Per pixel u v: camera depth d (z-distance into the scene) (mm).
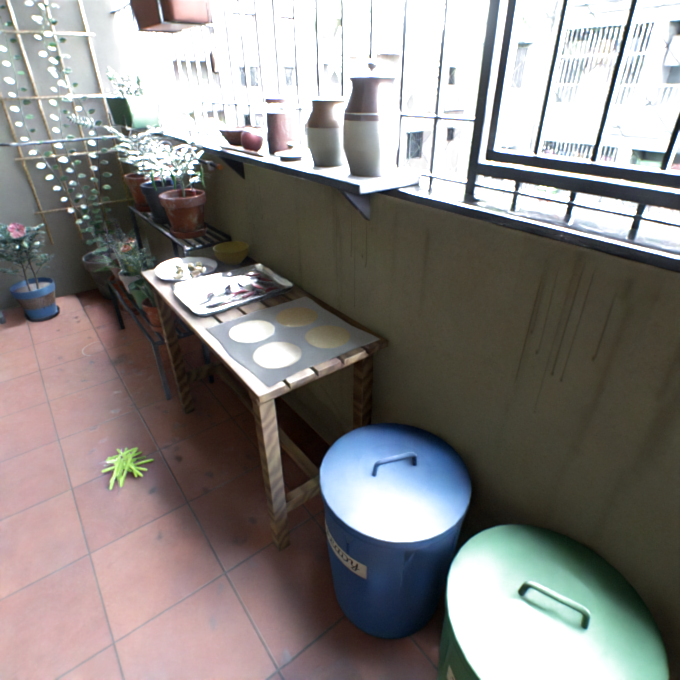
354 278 1189
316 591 1183
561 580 756
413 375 1115
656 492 701
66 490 1483
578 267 689
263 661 1040
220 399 1906
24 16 2214
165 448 1652
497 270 813
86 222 2758
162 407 1862
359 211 1041
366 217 1050
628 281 637
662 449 673
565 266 706
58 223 2668
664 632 768
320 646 1067
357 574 949
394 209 981
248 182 1517
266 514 1397
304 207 1278
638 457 707
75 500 1447
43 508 1420
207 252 2096
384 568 900
